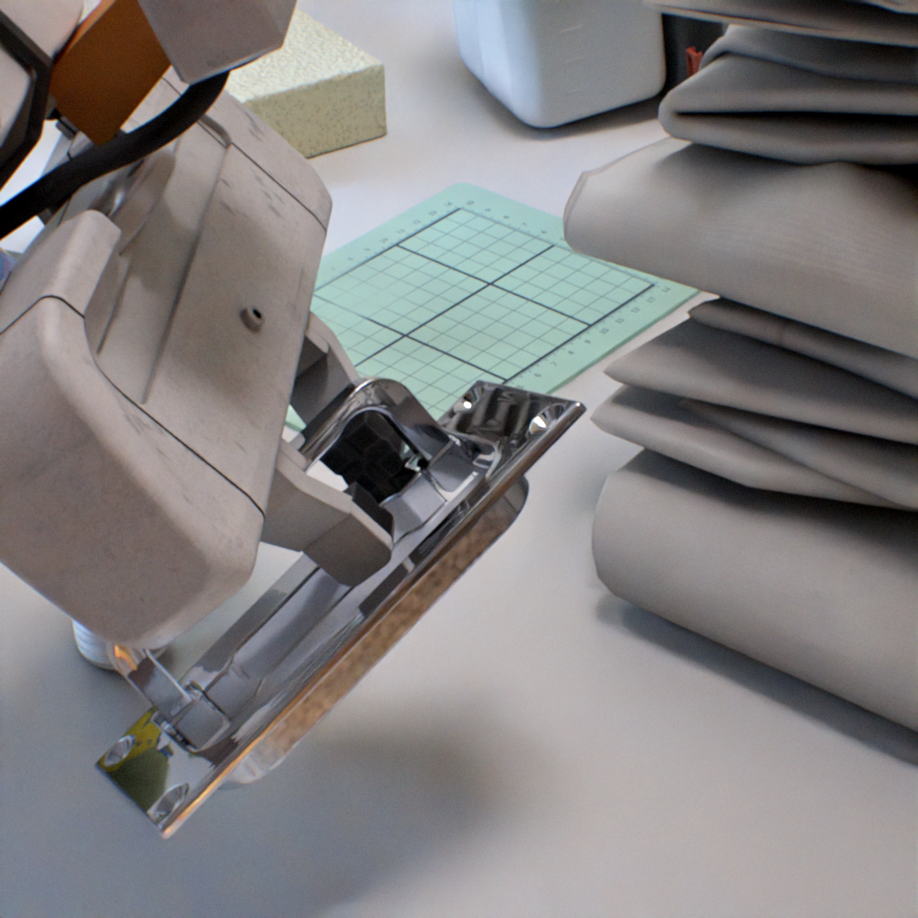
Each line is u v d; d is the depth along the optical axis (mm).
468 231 873
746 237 597
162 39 447
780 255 585
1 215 491
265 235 564
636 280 838
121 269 493
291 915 569
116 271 486
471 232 873
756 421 636
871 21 576
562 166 925
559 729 628
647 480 653
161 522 448
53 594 461
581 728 628
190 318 506
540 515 716
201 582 455
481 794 606
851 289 574
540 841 590
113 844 592
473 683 646
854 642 605
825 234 577
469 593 682
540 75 924
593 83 934
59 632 669
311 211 596
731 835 590
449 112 972
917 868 578
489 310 821
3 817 601
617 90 941
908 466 605
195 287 517
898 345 578
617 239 649
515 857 585
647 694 640
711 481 651
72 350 443
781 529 628
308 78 920
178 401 479
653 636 663
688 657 654
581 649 658
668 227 632
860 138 596
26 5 479
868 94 588
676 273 637
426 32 1047
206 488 466
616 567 653
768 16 592
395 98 985
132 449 444
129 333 485
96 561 455
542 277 841
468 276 843
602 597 679
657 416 651
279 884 578
